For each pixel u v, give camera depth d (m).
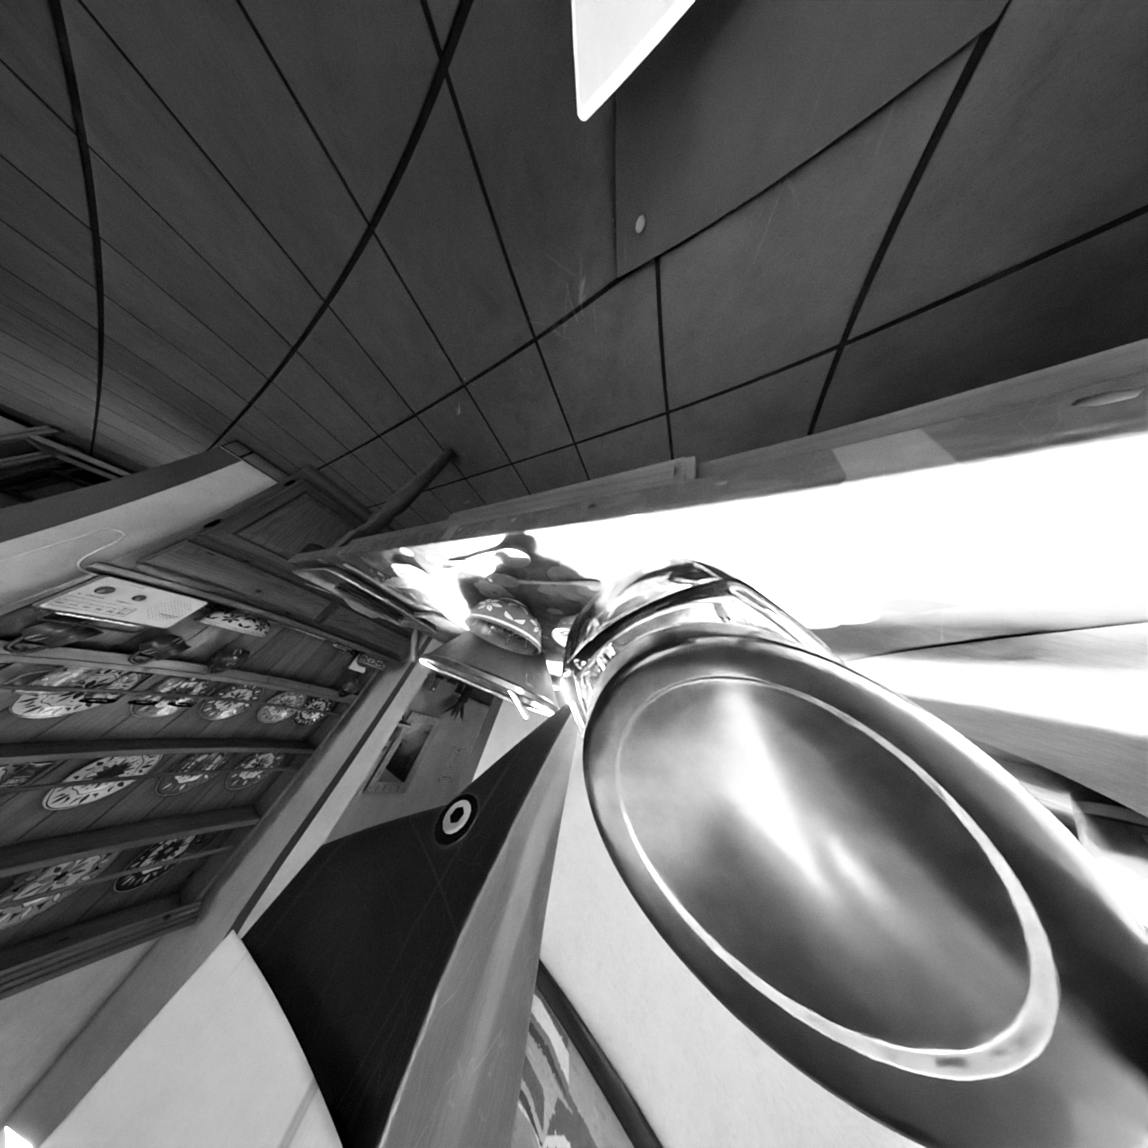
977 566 0.180
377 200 0.712
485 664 0.555
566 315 0.724
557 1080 0.826
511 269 0.699
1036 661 0.223
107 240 1.079
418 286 0.796
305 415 1.394
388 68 0.597
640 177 0.551
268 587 1.553
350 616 1.843
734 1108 0.729
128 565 1.300
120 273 1.157
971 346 0.619
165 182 0.881
